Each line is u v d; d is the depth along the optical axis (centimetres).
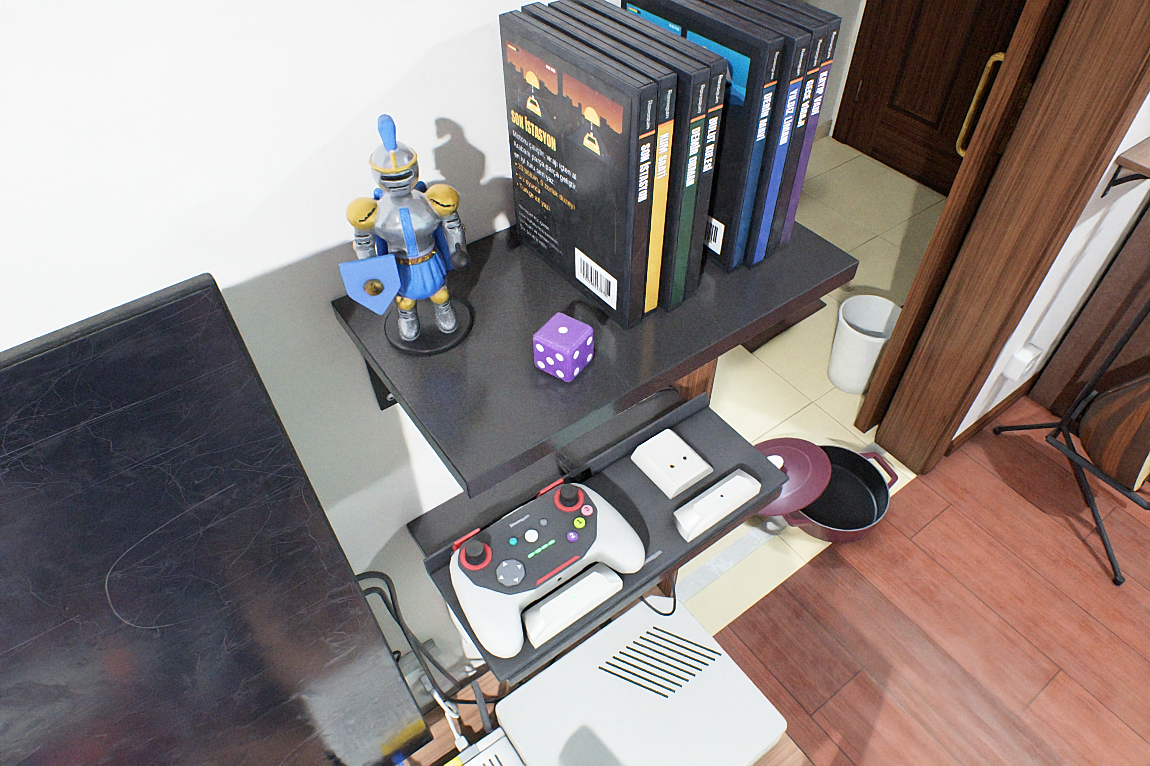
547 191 50.0
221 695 57.5
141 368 35.5
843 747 162.5
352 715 74.1
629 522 73.2
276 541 49.8
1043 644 177.8
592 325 50.5
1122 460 182.2
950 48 282.1
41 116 35.6
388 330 49.5
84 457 36.6
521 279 54.0
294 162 45.0
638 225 44.0
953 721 165.8
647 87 37.8
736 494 72.1
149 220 41.8
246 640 54.9
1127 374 204.0
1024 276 159.1
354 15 41.8
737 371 243.2
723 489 72.5
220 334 37.0
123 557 42.4
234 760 65.3
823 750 162.2
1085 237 169.1
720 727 92.7
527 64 44.8
